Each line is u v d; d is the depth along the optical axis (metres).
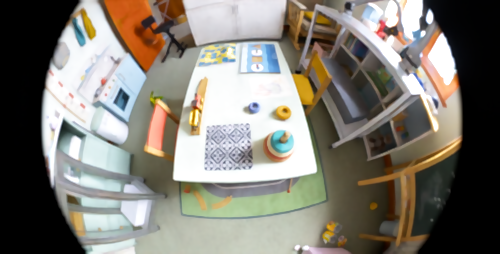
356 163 0.825
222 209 0.724
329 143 0.922
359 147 0.886
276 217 0.698
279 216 0.700
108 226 0.259
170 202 0.723
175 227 0.630
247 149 0.414
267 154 0.389
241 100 0.503
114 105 0.806
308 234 0.613
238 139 0.430
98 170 0.324
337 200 0.710
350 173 0.794
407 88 0.212
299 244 0.581
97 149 0.436
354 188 0.731
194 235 0.617
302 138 0.428
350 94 0.755
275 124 0.454
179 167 0.385
